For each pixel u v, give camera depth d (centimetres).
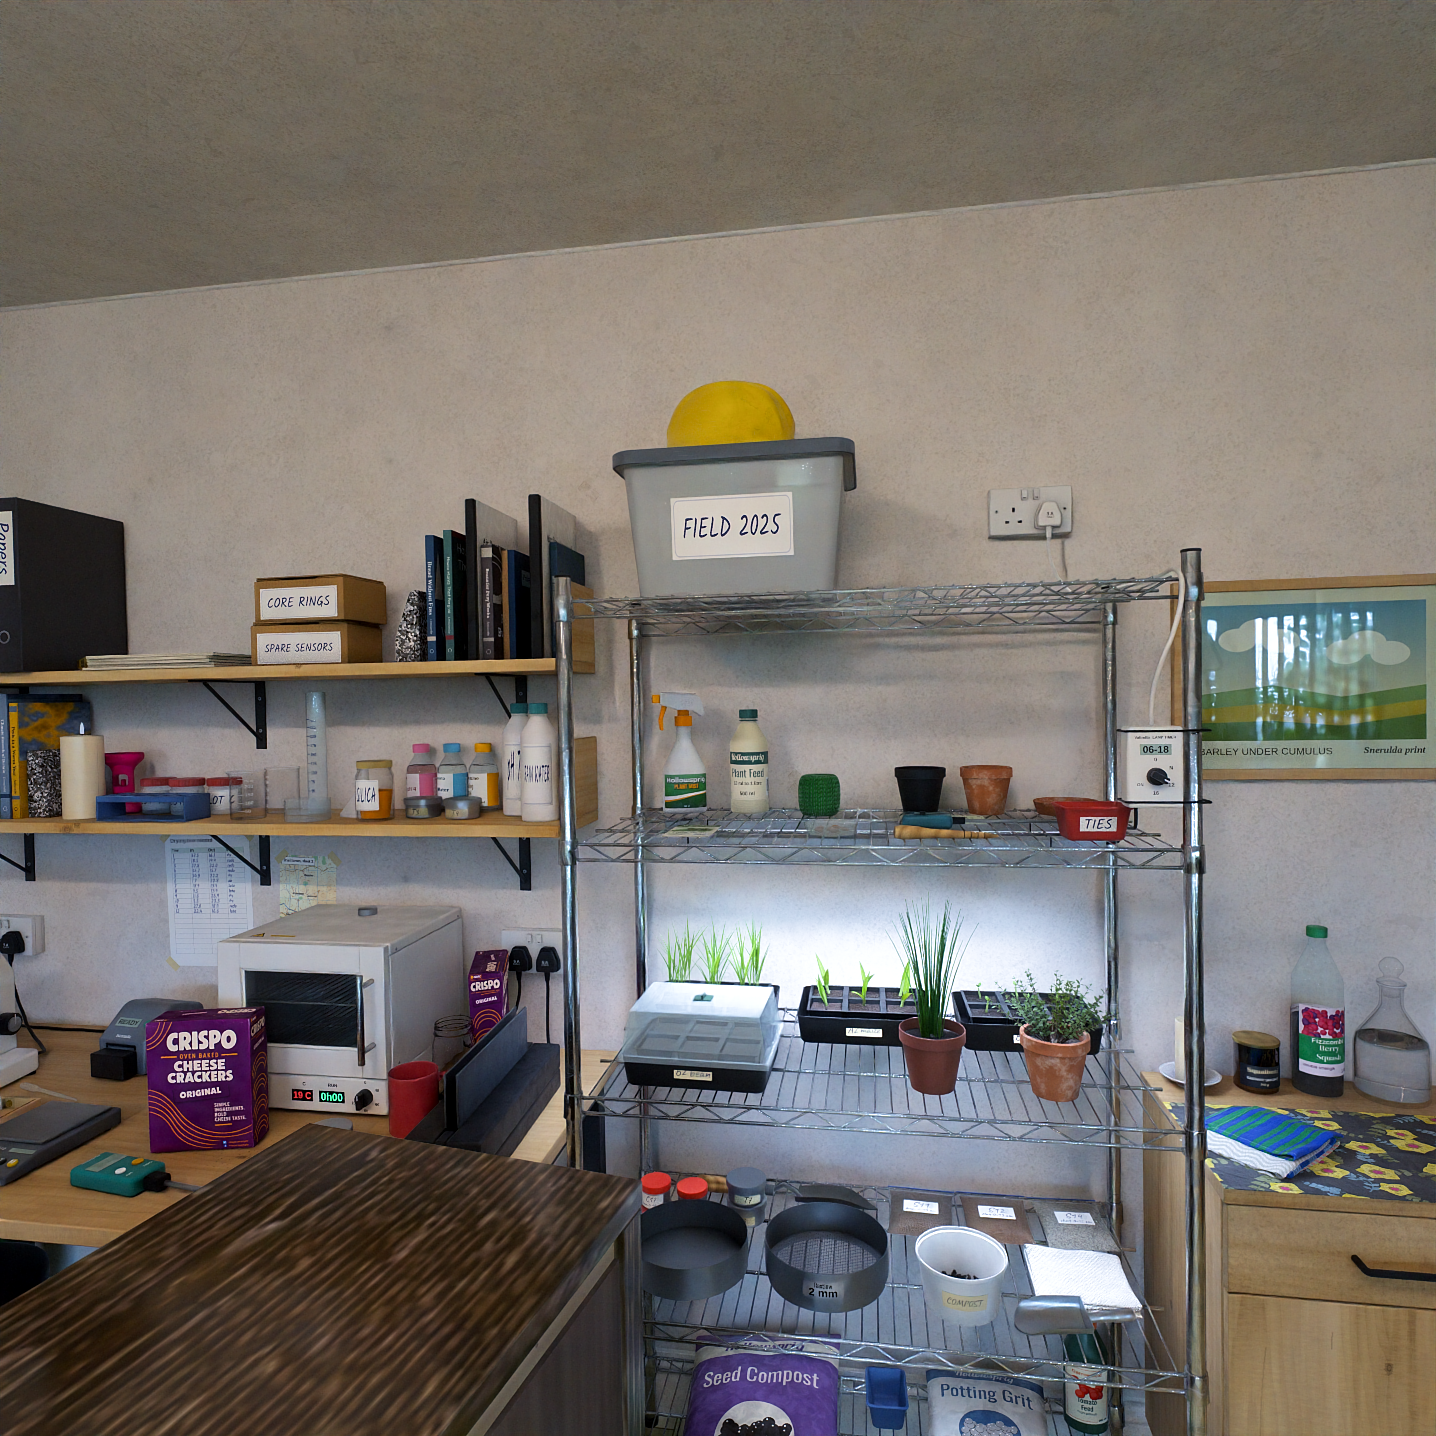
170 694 202.1
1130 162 157.4
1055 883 171.6
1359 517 161.5
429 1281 82.0
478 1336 74.8
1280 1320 127.7
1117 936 165.8
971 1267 145.7
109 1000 206.5
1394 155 156.7
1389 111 144.7
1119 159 156.5
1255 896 165.8
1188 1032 123.9
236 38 124.5
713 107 140.8
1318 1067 155.2
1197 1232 123.8
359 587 178.0
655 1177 168.7
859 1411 178.5
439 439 190.1
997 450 171.5
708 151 152.1
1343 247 160.9
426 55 128.4
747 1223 161.1
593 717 185.9
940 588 128.4
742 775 165.4
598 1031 187.3
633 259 182.3
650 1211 159.2
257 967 158.7
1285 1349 127.6
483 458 188.5
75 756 183.6
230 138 146.3
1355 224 160.5
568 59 129.7
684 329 180.9
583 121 143.6
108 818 181.8
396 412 191.5
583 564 183.2
